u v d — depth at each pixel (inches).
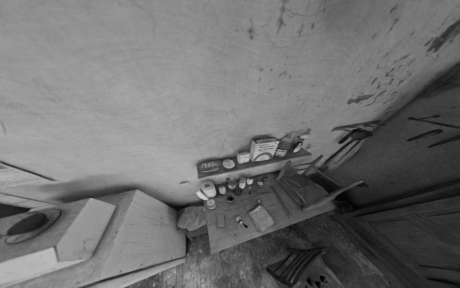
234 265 46.60
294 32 16.43
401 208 35.32
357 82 26.73
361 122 41.90
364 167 57.16
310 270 35.12
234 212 39.18
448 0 18.97
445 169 37.29
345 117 36.41
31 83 13.27
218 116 23.52
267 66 18.93
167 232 38.65
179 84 17.36
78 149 20.69
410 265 36.91
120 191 33.63
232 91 20.46
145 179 32.65
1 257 14.70
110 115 17.98
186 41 14.19
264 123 28.72
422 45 24.11
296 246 51.35
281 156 34.67
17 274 14.38
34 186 24.13
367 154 54.69
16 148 17.86
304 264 27.86
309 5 14.71
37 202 27.70
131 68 14.64
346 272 44.49
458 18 21.79
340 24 17.23
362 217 46.21
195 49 14.95
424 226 32.10
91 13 11.08
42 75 13.06
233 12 13.42
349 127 41.06
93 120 17.86
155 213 35.13
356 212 48.62
